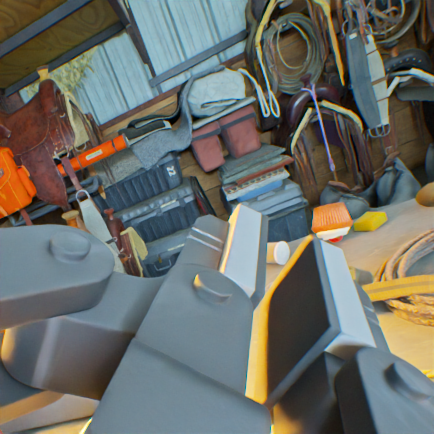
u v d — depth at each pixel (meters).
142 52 3.122
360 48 2.391
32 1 2.012
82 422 0.632
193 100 2.729
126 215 3.060
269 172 2.614
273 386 0.064
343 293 0.064
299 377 0.060
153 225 3.074
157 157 2.841
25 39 2.320
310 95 2.620
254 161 2.674
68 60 3.287
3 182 2.297
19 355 0.050
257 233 0.073
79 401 0.613
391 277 0.557
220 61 3.260
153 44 3.269
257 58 2.604
